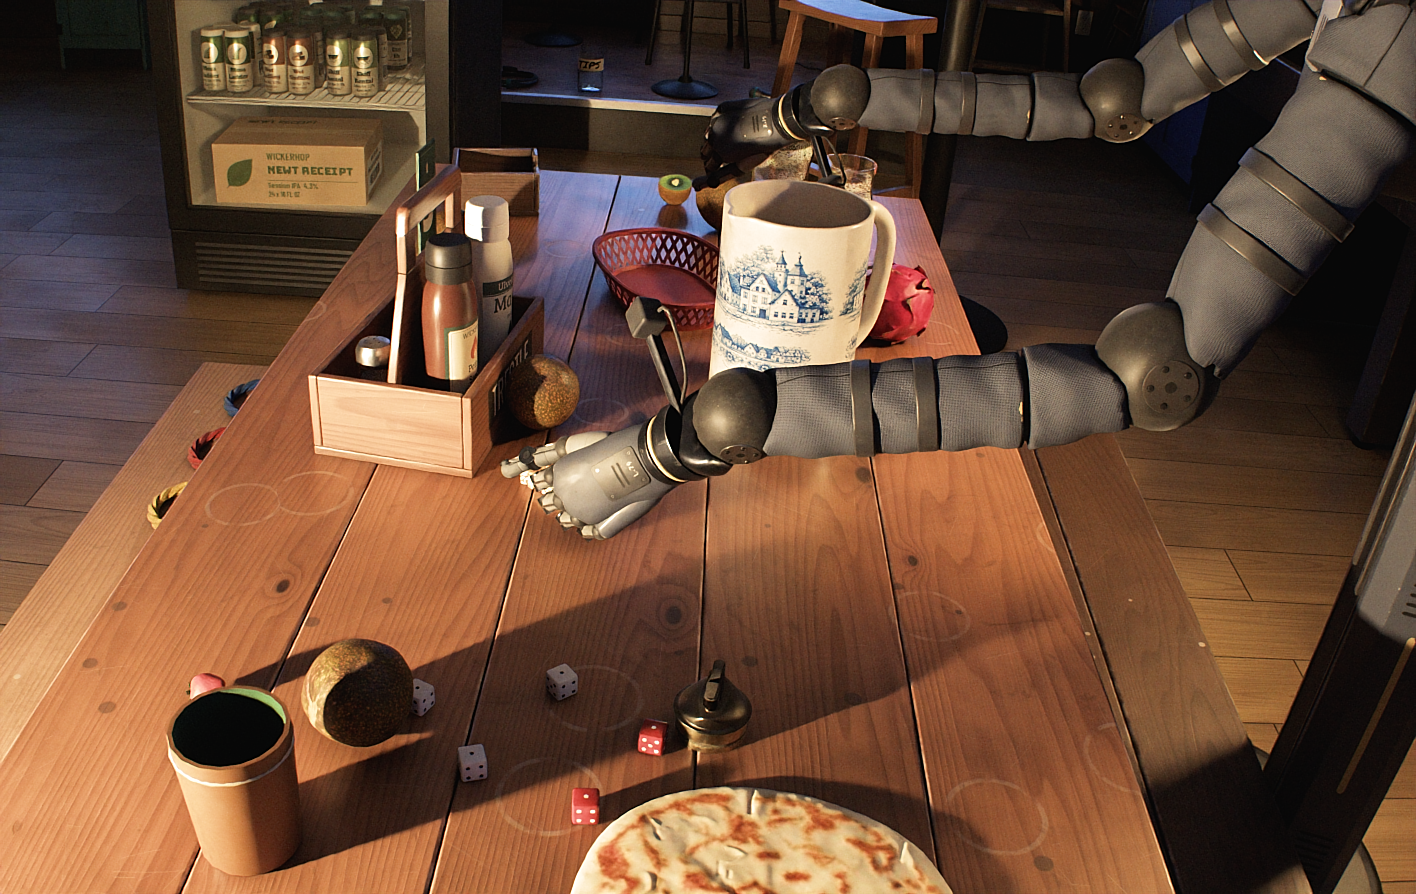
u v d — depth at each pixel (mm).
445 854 759
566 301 1512
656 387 1331
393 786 806
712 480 1174
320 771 811
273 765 694
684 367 949
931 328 1519
